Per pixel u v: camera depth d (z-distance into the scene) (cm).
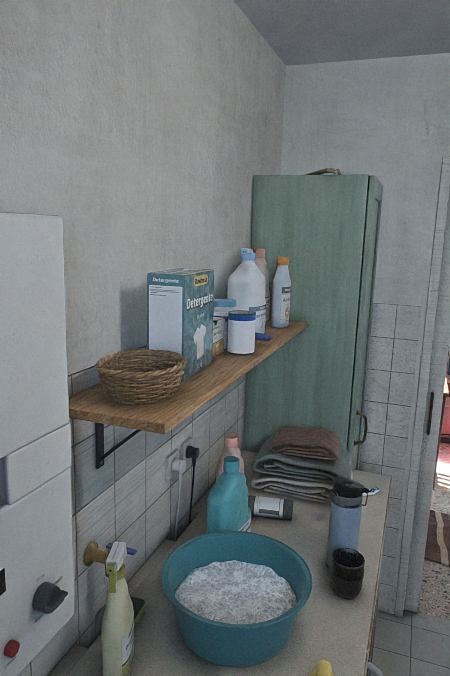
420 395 230.2
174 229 140.9
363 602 129.4
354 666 110.0
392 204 221.8
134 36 113.8
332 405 203.0
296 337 203.3
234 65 170.5
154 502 144.5
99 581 121.0
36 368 64.3
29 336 62.6
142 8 115.8
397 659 226.3
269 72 206.1
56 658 107.9
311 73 224.0
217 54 156.8
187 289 112.8
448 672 220.3
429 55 207.6
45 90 89.6
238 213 187.8
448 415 484.8
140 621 120.8
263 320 169.2
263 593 121.4
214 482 189.9
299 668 109.1
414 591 252.3
